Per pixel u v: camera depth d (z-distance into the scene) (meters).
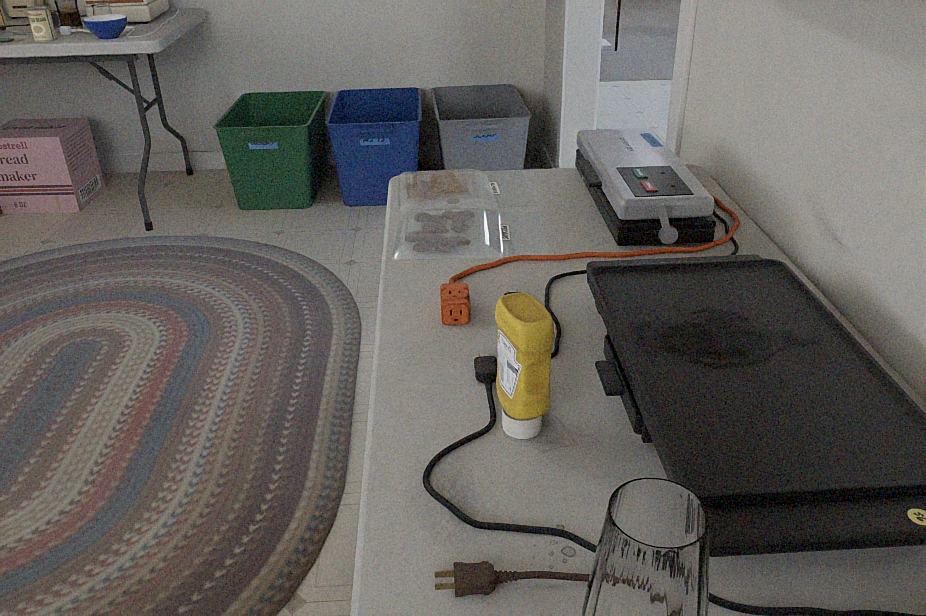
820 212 1.111
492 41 3.583
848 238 1.039
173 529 1.714
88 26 2.761
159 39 2.802
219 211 3.327
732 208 1.335
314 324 2.473
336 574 1.604
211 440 1.980
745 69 1.350
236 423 2.039
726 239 1.202
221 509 1.765
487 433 0.820
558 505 0.726
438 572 0.646
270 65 3.582
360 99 3.629
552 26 3.357
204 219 3.253
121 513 1.760
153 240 3.064
